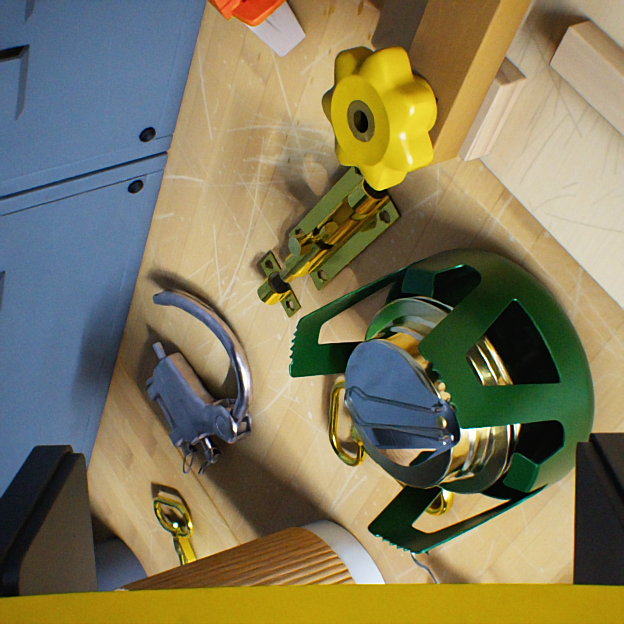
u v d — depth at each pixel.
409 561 0.534
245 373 0.583
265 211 0.534
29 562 0.148
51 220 0.572
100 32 0.490
